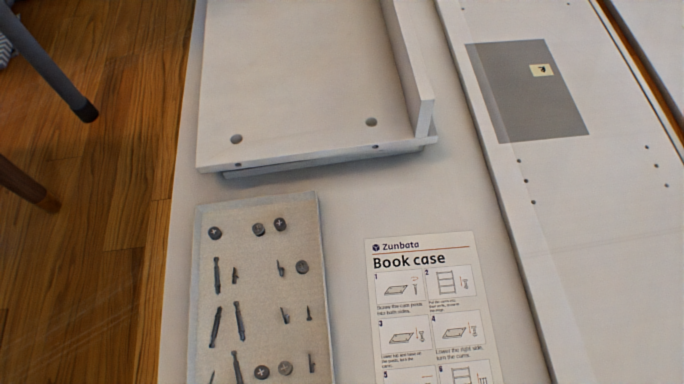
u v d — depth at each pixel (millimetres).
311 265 475
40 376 414
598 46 636
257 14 579
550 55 622
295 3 591
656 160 537
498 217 510
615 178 522
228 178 525
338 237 493
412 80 449
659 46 647
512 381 424
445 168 541
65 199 511
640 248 478
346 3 593
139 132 562
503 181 516
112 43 643
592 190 513
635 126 563
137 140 555
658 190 516
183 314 447
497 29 645
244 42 552
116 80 606
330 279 470
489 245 493
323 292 441
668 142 552
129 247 484
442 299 461
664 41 653
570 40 639
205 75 523
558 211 498
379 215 508
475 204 518
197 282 459
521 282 473
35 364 419
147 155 544
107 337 435
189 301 432
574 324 436
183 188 519
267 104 503
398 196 521
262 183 525
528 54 621
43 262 472
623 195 511
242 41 553
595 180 520
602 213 498
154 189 521
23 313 443
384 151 509
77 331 437
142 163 538
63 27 662
